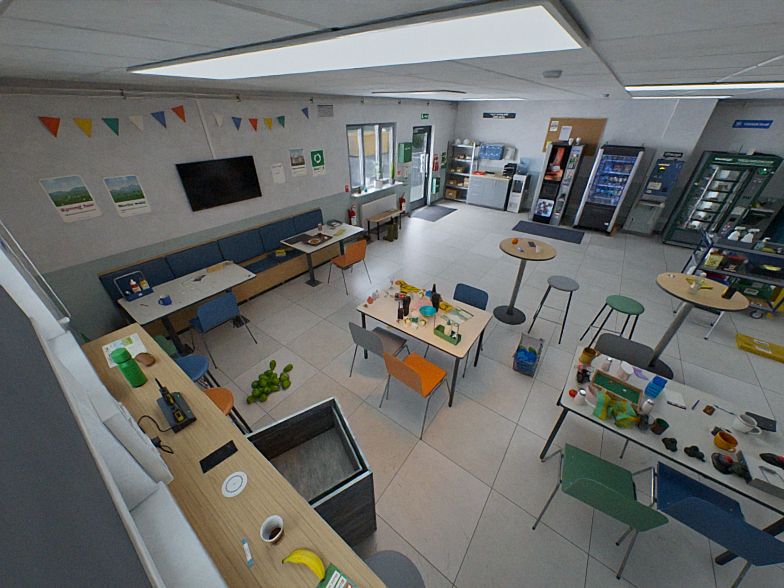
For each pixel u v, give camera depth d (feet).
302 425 6.423
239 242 14.118
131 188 10.454
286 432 6.261
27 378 1.357
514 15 2.078
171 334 10.707
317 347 11.571
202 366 7.455
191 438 4.858
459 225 23.789
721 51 3.623
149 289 10.364
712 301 8.451
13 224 8.595
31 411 1.135
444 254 19.032
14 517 0.639
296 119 14.684
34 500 0.753
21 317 2.175
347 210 19.670
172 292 10.517
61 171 9.016
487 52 3.444
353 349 11.489
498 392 9.790
